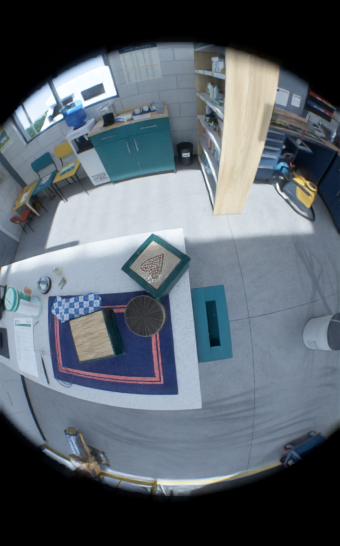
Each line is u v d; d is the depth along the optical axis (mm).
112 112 1112
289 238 1585
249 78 386
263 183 1873
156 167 1857
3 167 1208
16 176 1560
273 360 1209
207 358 547
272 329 1308
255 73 334
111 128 1193
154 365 487
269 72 289
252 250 1573
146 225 1759
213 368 1252
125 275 601
